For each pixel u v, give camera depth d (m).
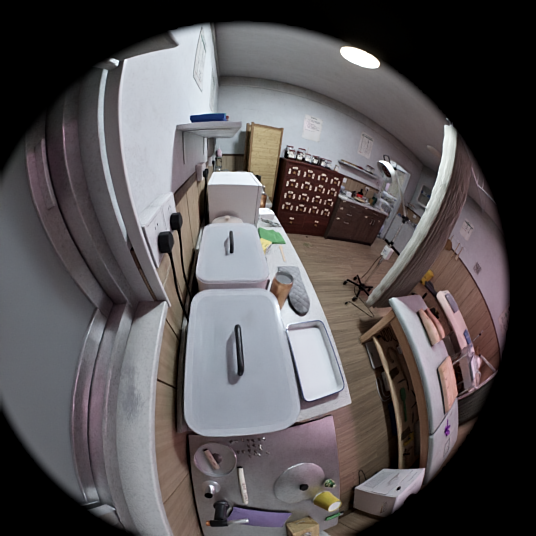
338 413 0.947
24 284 0.065
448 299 1.007
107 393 0.158
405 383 0.859
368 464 0.530
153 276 0.267
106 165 0.117
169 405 0.310
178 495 0.150
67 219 0.121
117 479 0.071
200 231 0.895
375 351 1.281
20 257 0.055
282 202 2.194
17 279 0.053
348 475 0.515
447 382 0.375
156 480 0.104
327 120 1.379
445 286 1.602
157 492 0.084
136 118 0.126
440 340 0.645
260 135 1.489
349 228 2.449
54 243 0.109
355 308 1.673
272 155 1.771
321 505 0.134
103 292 0.230
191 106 0.362
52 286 0.116
